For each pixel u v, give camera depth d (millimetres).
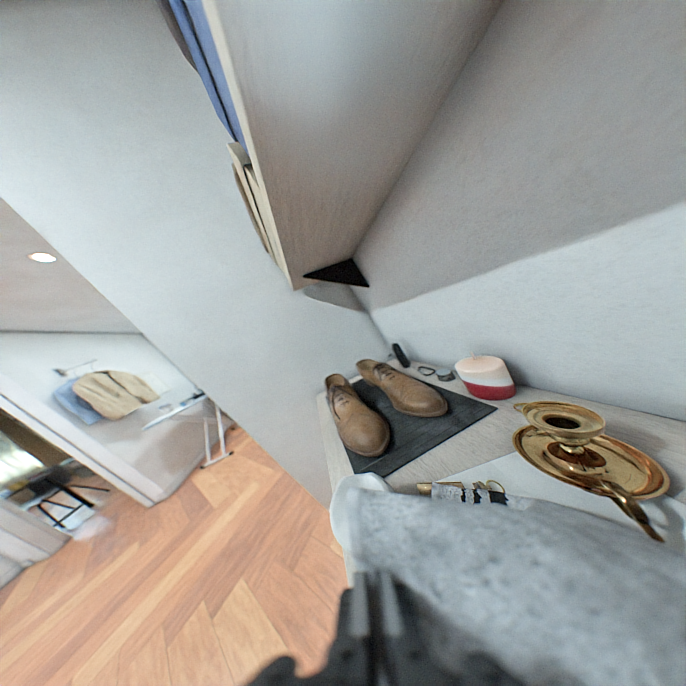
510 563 64
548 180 147
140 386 1798
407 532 81
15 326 1401
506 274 215
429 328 410
